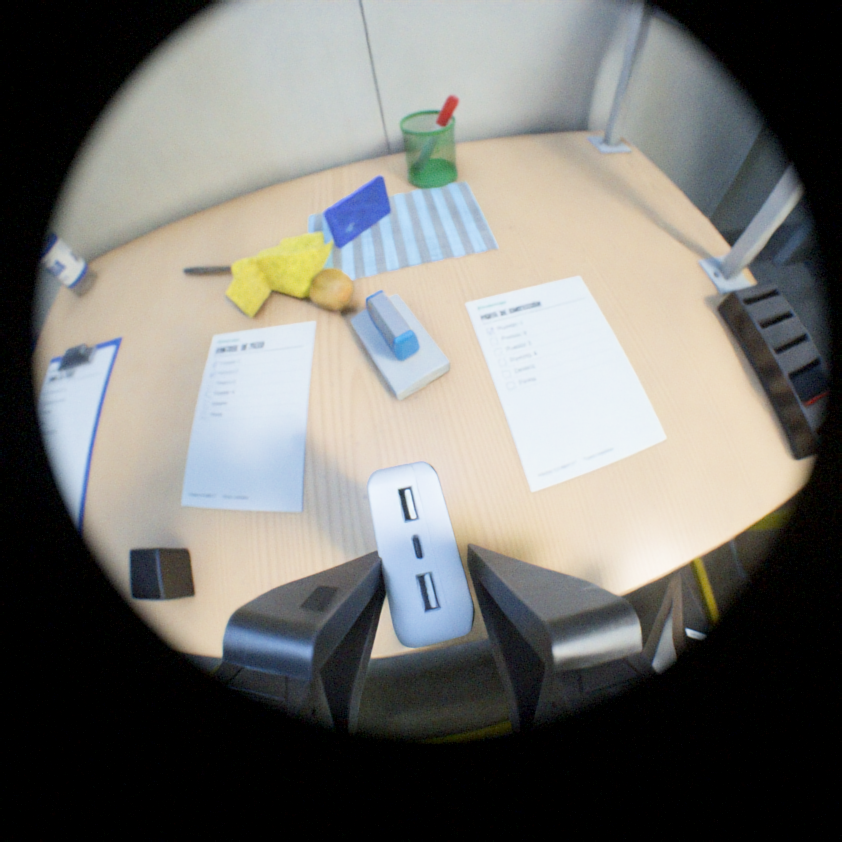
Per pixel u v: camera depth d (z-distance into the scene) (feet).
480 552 0.344
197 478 0.963
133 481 0.963
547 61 1.495
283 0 1.018
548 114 1.794
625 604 0.169
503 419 1.005
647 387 1.005
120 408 1.127
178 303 1.395
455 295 1.258
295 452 0.996
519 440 0.963
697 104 1.743
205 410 1.092
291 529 0.879
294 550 0.847
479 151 1.780
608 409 0.980
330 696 0.192
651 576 0.719
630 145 1.776
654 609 2.321
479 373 1.090
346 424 1.038
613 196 1.508
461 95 1.627
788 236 3.736
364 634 0.259
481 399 1.045
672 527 0.777
